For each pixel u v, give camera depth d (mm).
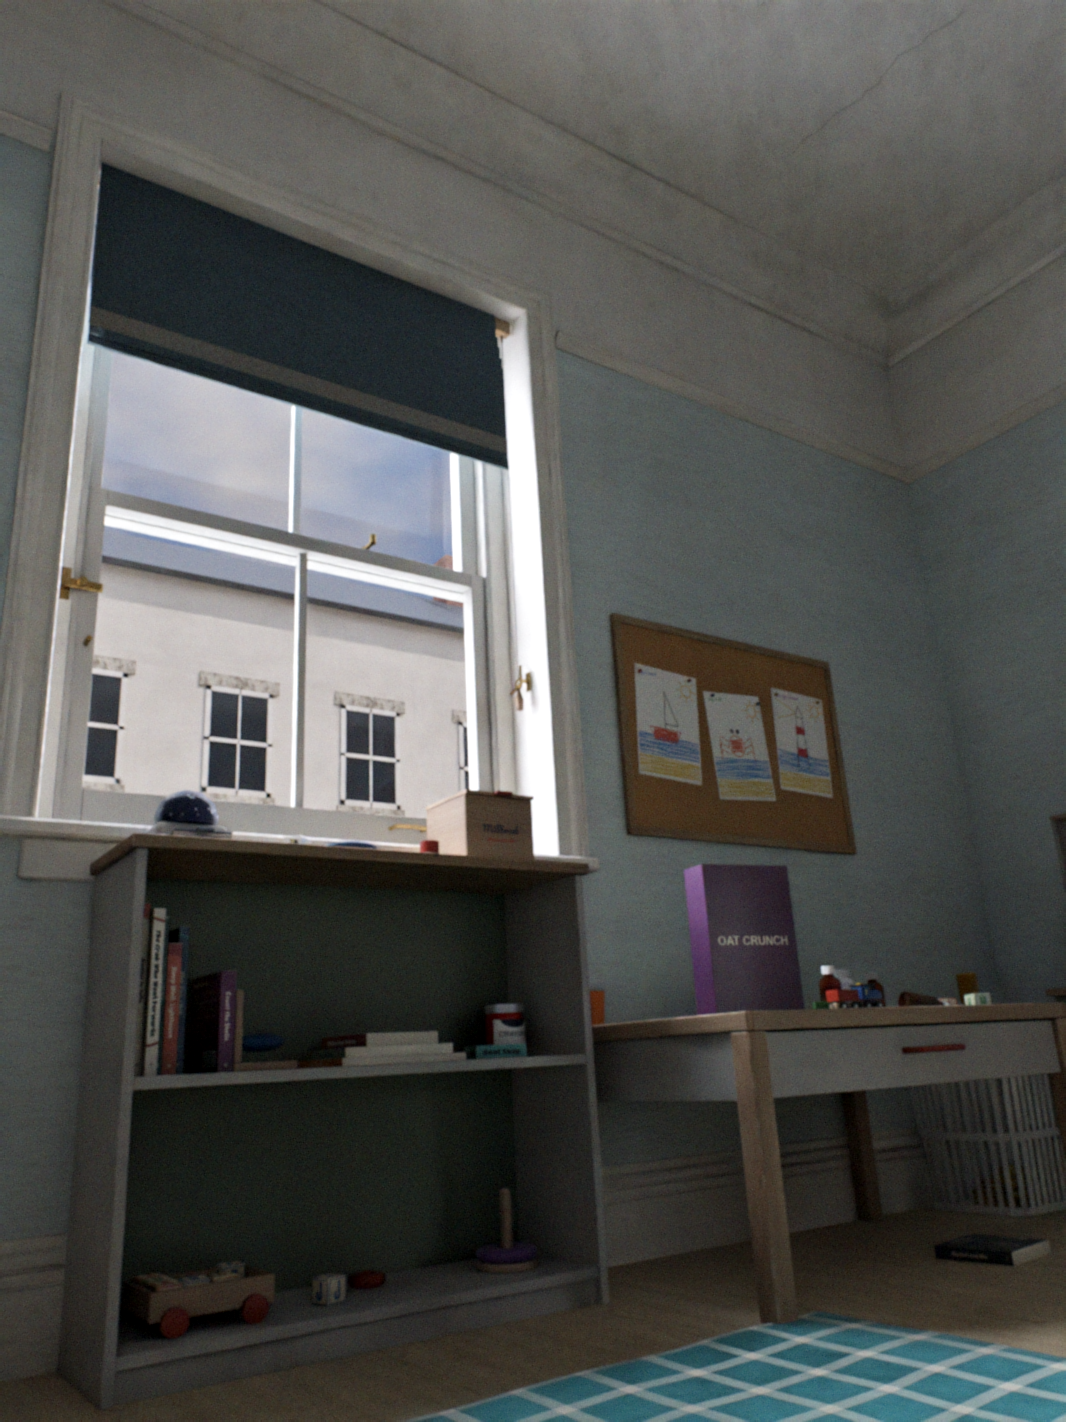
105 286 2264
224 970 1774
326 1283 1716
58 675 2103
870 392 3837
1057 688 3239
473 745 2639
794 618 3221
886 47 2840
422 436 2629
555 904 2169
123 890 1701
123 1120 1549
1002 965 3265
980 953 3257
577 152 3084
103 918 1786
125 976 1621
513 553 2807
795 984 1980
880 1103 2833
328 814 2351
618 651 2749
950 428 3689
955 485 3640
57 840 1872
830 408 3661
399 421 2604
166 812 1836
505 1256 1905
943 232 3503
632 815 2616
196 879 1964
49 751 2053
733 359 3428
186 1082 1615
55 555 2013
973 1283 1900
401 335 2687
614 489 2942
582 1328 1733
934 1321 1659
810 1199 2581
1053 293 3431
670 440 3136
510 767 2649
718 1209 2422
